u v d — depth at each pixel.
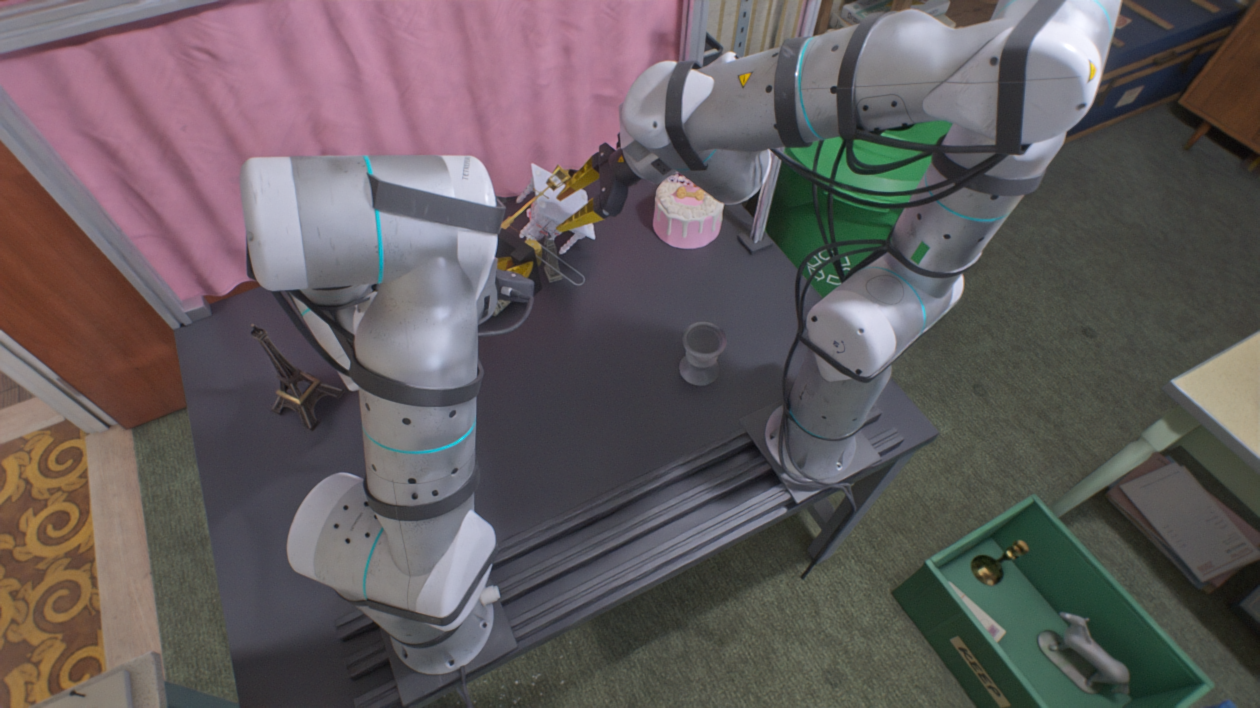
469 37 1.325
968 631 1.612
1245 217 2.650
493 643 1.056
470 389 0.606
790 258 2.102
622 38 1.471
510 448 1.282
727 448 1.244
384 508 0.649
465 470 0.658
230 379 1.375
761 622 1.835
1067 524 1.976
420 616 0.708
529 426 1.308
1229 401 1.340
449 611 0.703
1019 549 1.760
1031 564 1.841
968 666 1.673
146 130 1.188
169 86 1.153
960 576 1.885
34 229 1.585
